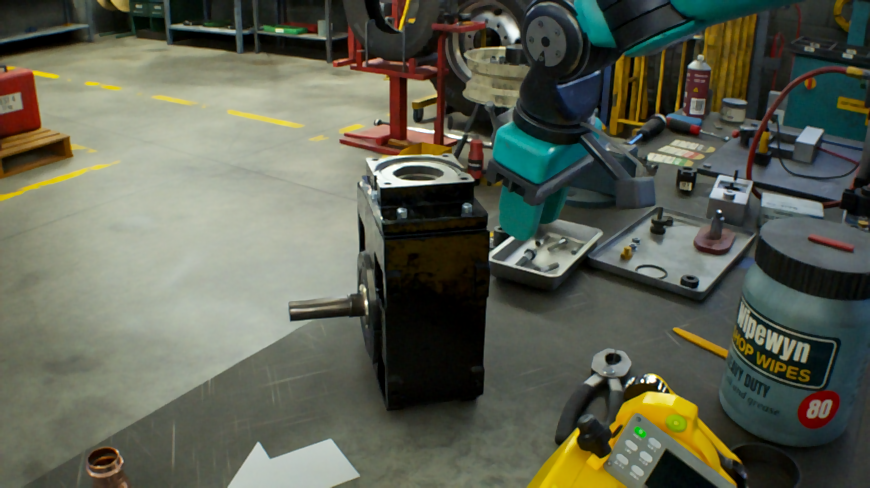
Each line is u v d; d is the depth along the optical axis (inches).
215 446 29.94
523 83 23.03
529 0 171.80
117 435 30.21
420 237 28.79
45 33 321.84
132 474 28.04
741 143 72.10
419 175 32.66
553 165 23.76
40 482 27.15
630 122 187.62
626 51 20.10
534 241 49.10
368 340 34.40
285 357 36.34
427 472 28.95
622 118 194.33
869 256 27.84
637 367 36.00
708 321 40.20
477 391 32.32
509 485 28.30
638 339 38.43
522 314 40.74
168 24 323.43
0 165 156.00
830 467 28.80
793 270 27.61
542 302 42.03
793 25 199.89
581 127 23.59
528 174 23.80
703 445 23.61
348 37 284.31
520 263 44.83
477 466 29.32
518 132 23.78
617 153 54.15
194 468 28.62
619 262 46.68
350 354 36.75
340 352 36.89
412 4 274.46
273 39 323.29
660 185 60.90
